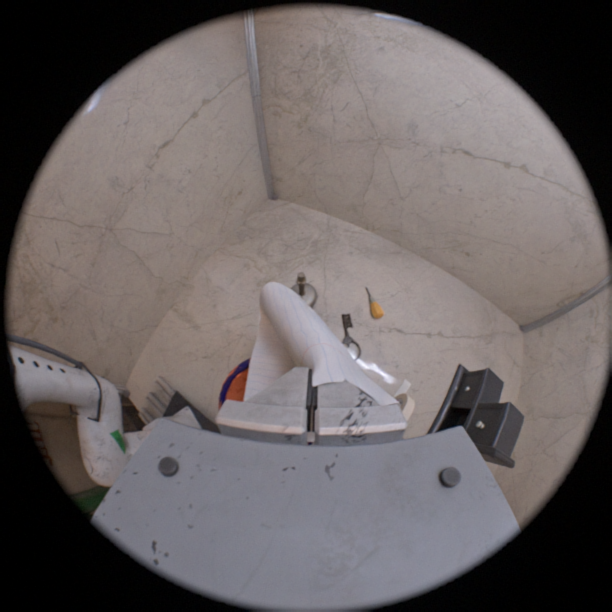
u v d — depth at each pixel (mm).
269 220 639
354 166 437
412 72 139
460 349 458
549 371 272
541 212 189
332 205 605
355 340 472
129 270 320
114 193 197
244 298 515
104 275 256
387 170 399
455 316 499
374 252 585
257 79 254
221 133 333
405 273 556
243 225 632
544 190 147
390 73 164
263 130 422
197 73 143
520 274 356
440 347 462
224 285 532
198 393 410
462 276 533
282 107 337
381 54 125
